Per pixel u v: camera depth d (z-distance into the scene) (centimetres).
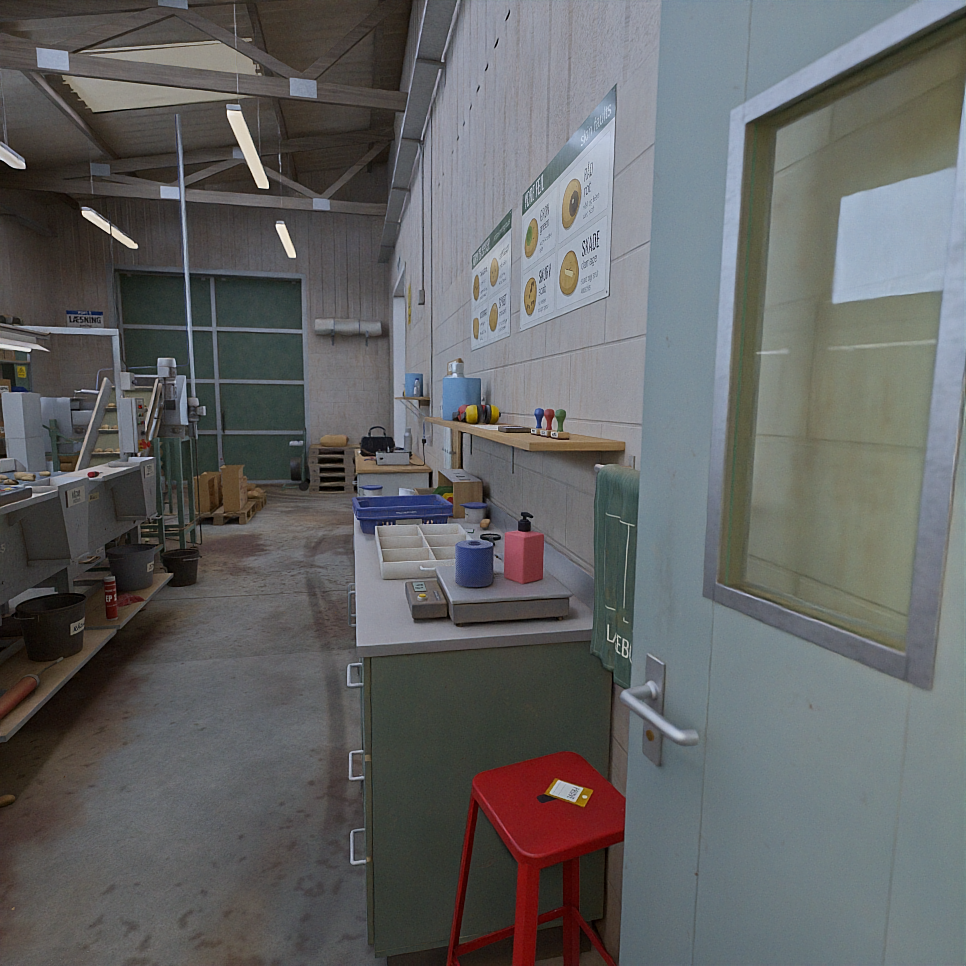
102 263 933.5
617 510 129.3
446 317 418.8
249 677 322.3
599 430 163.0
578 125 174.2
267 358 1024.1
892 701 57.9
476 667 146.8
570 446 144.5
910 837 56.8
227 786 231.8
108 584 327.2
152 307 985.3
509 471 257.4
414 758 146.6
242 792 228.3
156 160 789.2
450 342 403.8
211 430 1024.3
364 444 598.5
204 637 375.5
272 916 174.0
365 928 170.3
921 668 55.0
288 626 394.9
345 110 797.7
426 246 525.8
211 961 160.1
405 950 152.6
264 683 315.6
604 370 159.1
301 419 1047.9
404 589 180.6
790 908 69.9
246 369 1019.6
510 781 130.7
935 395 53.0
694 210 79.6
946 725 53.5
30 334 360.0
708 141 76.9
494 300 277.6
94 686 310.8
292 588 474.1
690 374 81.5
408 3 602.7
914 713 56.0
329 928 170.2
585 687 153.6
